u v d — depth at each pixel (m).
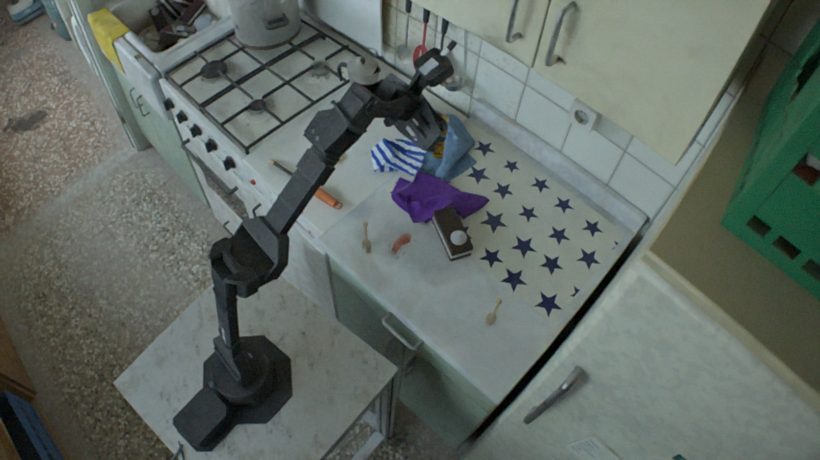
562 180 1.355
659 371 0.590
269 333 1.173
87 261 2.150
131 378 1.091
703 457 0.620
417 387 1.514
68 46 3.037
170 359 1.124
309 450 1.035
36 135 2.575
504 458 1.291
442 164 1.326
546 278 1.195
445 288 1.175
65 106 2.701
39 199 2.328
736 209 0.485
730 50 0.532
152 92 1.617
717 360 0.498
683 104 0.636
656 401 0.632
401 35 1.497
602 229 1.275
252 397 1.030
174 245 2.216
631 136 1.127
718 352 0.491
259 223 0.799
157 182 2.401
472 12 0.816
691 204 0.528
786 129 0.416
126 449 1.720
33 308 2.002
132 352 1.937
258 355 1.060
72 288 2.071
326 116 0.753
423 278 1.187
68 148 2.518
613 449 0.809
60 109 2.688
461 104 1.507
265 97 1.477
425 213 1.272
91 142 2.541
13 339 1.912
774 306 0.461
